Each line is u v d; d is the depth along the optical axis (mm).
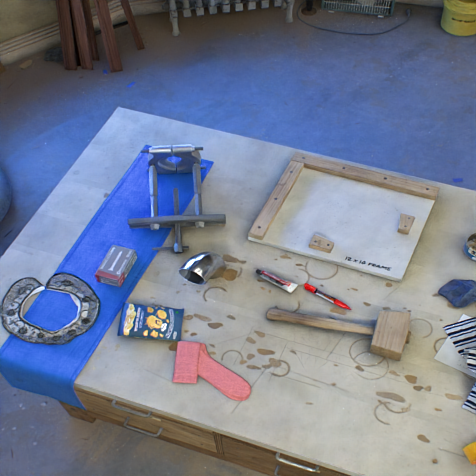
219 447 2341
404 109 3575
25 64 3790
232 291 2015
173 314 1959
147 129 2376
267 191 2219
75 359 1898
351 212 2146
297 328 1946
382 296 1999
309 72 3739
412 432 1776
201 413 1812
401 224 2091
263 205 2188
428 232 2121
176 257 2084
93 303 1998
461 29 3845
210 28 3952
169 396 1839
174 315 1959
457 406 1813
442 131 3487
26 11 3652
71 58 3725
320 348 1910
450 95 3627
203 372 1867
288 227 2117
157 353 1909
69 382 1867
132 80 3724
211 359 1889
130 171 2271
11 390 2751
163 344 1924
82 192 2227
